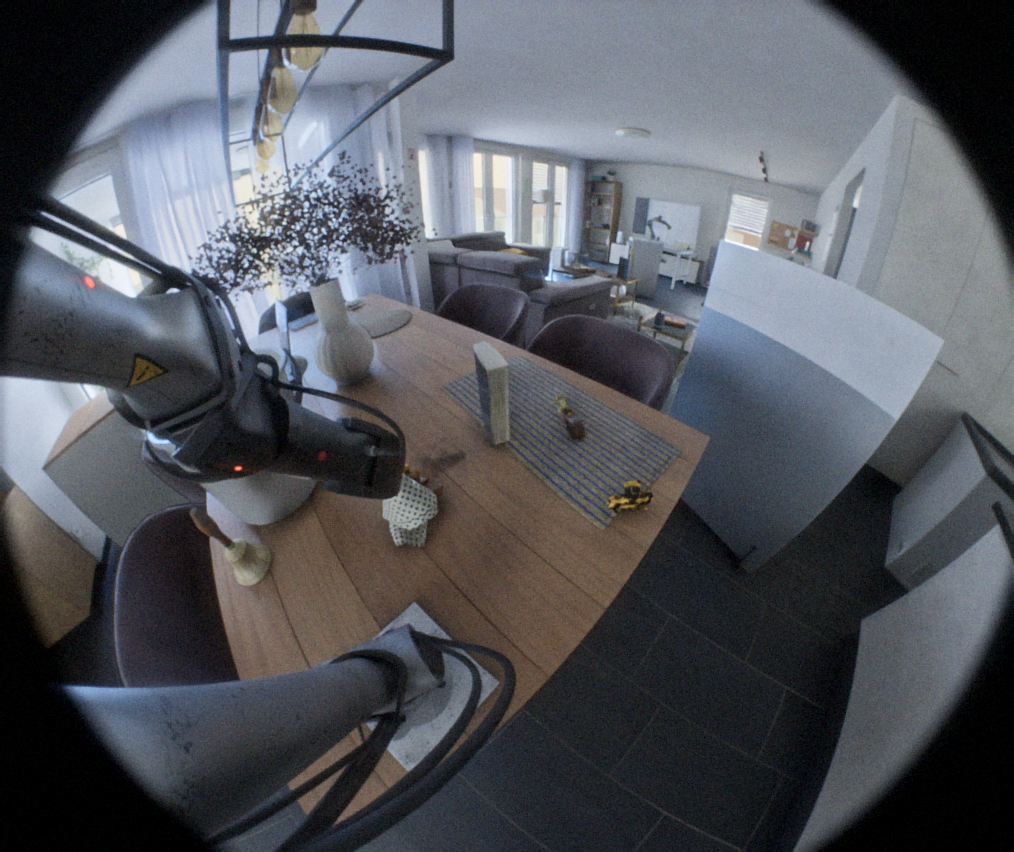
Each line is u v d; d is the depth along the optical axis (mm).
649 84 1396
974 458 449
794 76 628
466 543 439
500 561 417
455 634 333
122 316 50
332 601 350
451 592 378
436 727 232
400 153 1755
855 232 1096
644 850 307
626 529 454
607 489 514
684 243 4473
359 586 373
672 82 1271
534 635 334
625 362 1031
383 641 210
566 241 6426
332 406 715
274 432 180
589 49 1044
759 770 421
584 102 2006
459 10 668
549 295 1966
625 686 765
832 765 268
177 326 82
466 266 2312
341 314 690
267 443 167
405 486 407
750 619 874
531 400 722
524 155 4329
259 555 368
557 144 3947
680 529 1244
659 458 570
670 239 4905
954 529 483
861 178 1040
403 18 663
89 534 687
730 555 1112
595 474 542
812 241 2960
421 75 223
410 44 158
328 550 413
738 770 448
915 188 469
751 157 2439
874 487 1273
